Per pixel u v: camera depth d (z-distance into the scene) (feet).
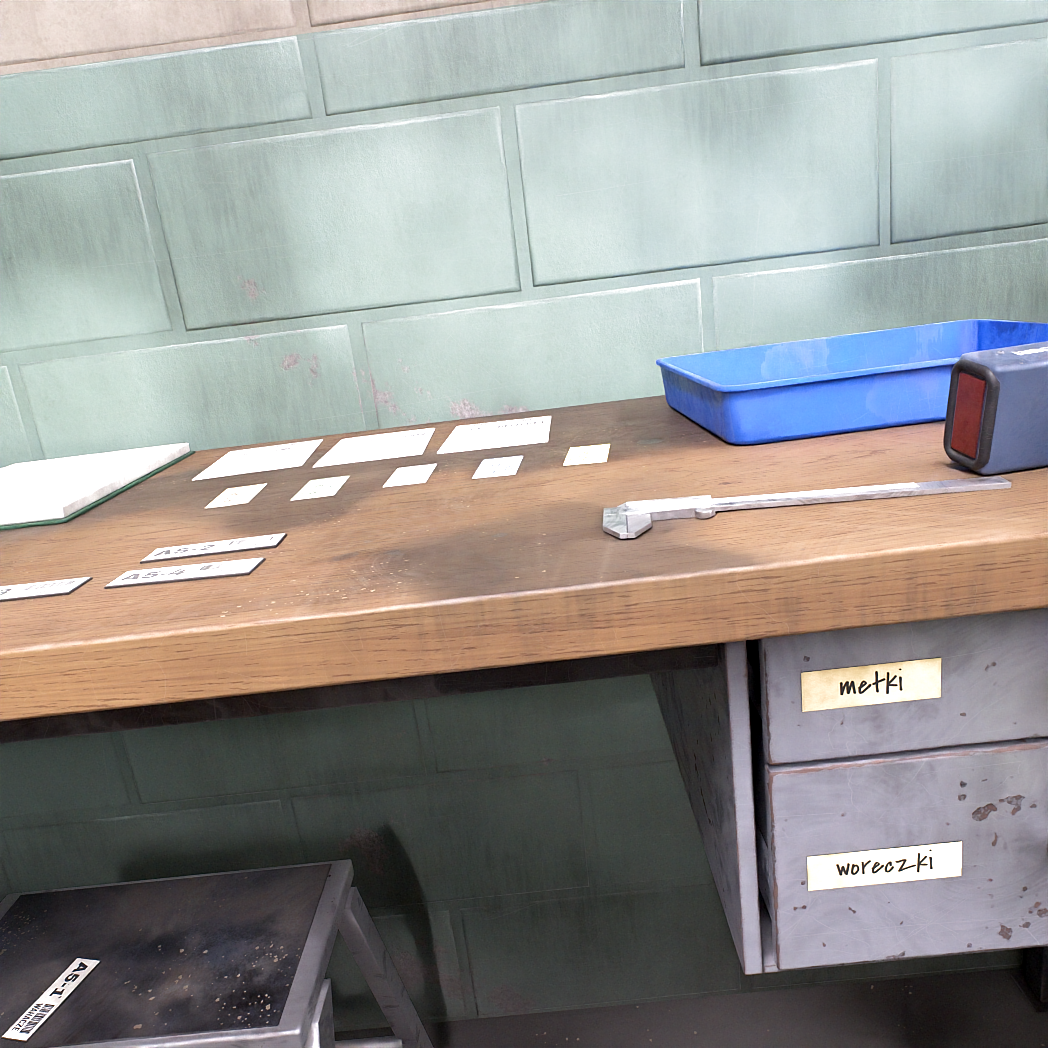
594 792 3.744
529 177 3.039
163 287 3.154
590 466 2.194
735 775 1.630
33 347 3.213
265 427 3.296
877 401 2.165
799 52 2.930
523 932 3.947
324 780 3.726
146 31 2.915
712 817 1.953
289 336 3.200
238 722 3.647
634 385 3.244
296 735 3.665
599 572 1.414
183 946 2.653
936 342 2.974
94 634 1.419
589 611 1.379
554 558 1.512
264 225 3.086
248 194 3.057
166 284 3.151
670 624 1.385
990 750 1.574
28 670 1.410
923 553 1.350
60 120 2.992
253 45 2.927
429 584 1.459
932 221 3.077
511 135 3.007
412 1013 3.423
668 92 2.962
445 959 3.996
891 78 2.952
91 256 3.121
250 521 2.062
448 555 1.605
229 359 3.223
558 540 1.613
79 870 3.861
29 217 3.084
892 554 1.352
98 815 3.785
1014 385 1.594
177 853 3.835
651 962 3.994
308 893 2.822
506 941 3.961
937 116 2.982
